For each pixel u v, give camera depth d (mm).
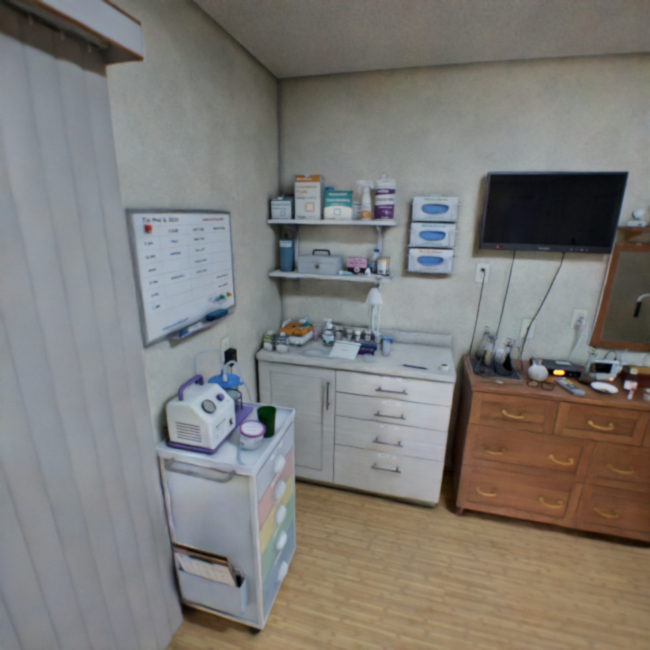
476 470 1937
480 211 2017
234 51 1632
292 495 1670
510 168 1922
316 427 2157
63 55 823
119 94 1056
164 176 1276
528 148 1875
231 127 1670
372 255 2242
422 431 1975
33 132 776
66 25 802
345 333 2390
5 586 798
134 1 1070
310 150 2168
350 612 1573
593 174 1741
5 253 747
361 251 2253
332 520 2067
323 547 1894
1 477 773
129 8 1056
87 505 1004
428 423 1953
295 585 1691
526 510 1932
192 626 1505
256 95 1873
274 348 2147
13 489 804
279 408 1596
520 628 1506
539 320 2089
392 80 1955
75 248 902
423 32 1548
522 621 1533
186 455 1266
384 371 1916
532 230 1878
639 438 1674
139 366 1154
